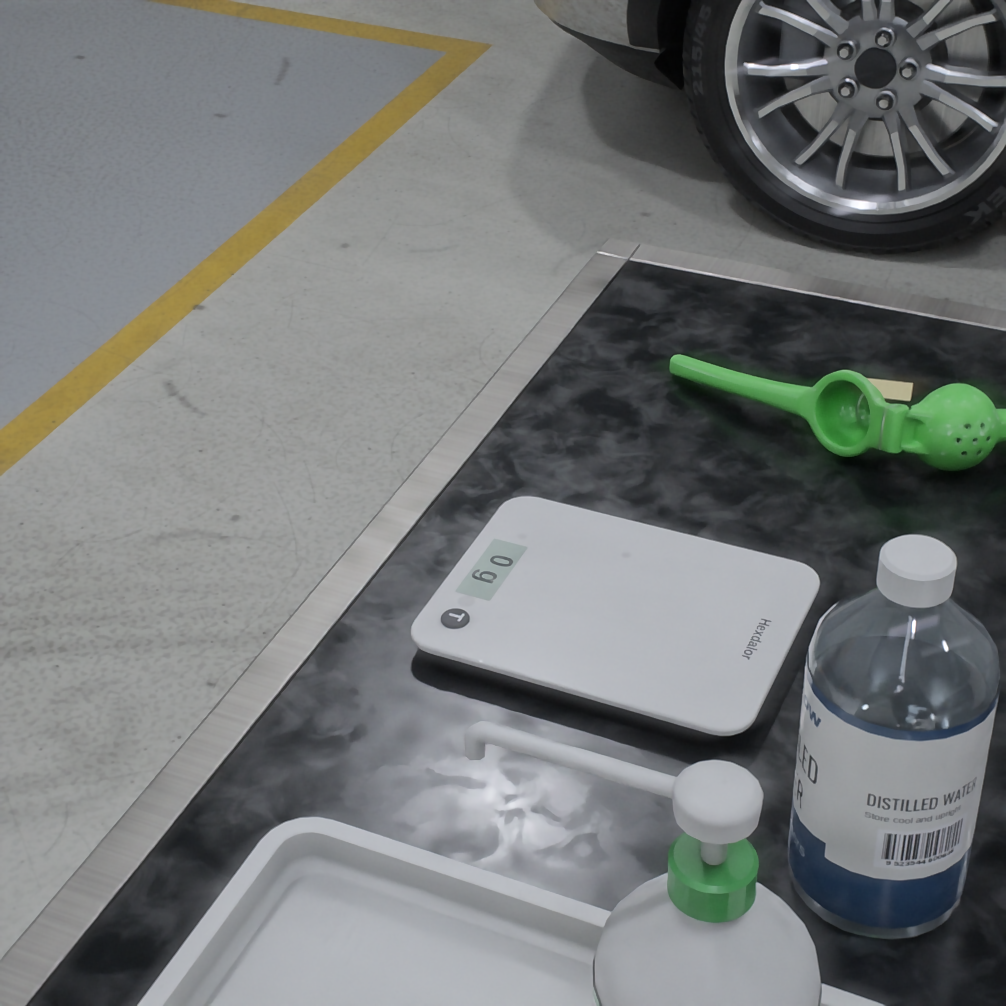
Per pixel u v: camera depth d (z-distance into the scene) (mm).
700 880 700
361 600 1189
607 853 1008
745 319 1465
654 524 1248
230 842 1021
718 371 1360
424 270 3216
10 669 2384
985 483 1279
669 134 3635
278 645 1154
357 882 990
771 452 1315
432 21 4127
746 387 1340
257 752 1078
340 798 1046
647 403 1370
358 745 1080
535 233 3317
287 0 4240
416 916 970
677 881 706
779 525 1245
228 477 2720
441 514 1263
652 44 3179
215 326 3074
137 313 3113
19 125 3718
